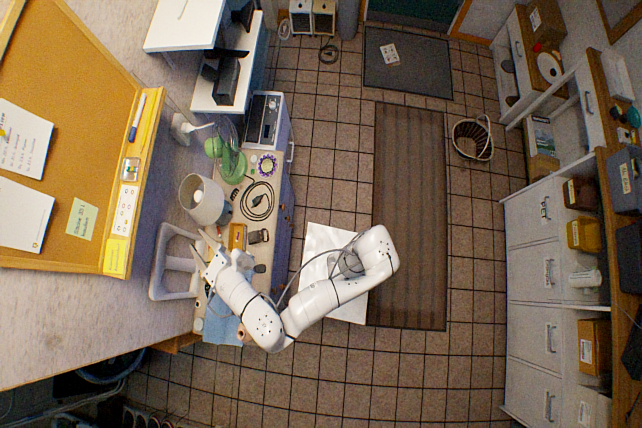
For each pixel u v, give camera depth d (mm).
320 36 2140
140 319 750
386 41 2116
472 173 1898
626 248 834
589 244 1185
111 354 622
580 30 1383
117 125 599
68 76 439
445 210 1846
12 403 990
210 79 911
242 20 988
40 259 411
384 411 1620
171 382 1669
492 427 1568
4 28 294
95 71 507
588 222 1173
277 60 2105
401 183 1884
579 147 1442
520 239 1576
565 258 1201
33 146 380
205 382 1669
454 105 2004
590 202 1193
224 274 573
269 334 489
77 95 468
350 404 1634
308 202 1880
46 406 1187
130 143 643
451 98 2010
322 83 2053
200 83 984
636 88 1014
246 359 1696
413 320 1716
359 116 1994
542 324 1303
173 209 918
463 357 1665
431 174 1896
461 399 1615
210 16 669
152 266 799
